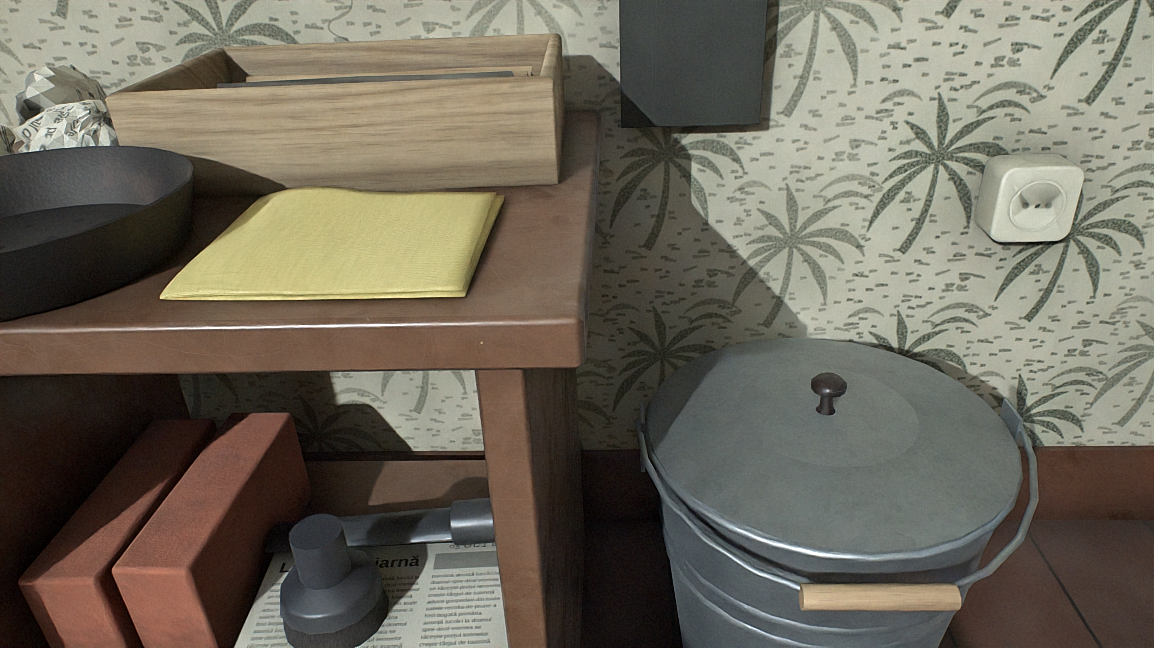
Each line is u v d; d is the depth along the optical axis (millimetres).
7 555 575
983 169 712
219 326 359
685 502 543
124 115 487
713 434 585
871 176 720
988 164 704
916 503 515
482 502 677
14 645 580
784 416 593
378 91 480
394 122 488
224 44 688
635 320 799
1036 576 819
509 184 506
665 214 745
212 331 358
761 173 722
